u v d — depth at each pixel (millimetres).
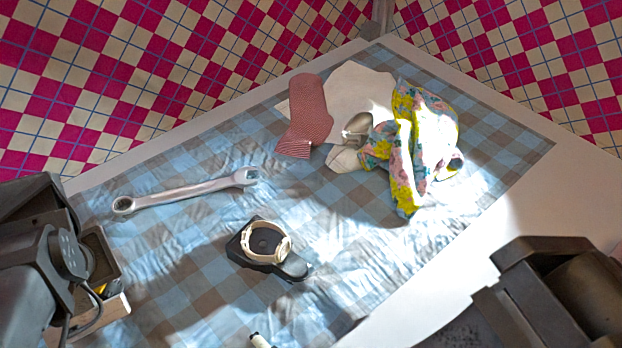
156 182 847
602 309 304
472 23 1011
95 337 647
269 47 1000
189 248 753
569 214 814
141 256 741
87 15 704
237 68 972
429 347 305
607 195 845
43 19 666
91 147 842
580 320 310
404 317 680
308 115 967
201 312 679
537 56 935
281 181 853
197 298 694
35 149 771
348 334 662
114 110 831
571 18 849
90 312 524
